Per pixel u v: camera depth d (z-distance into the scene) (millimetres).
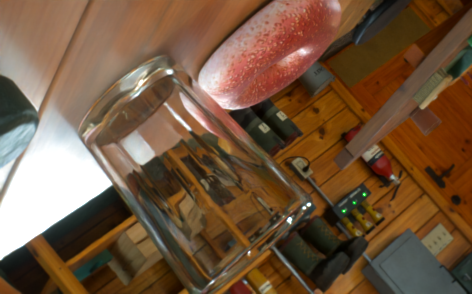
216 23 527
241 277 4875
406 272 5855
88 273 4825
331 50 6520
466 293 5936
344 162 3610
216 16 517
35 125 369
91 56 435
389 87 6671
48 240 5165
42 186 537
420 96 3301
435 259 5977
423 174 6398
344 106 6444
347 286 5797
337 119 6371
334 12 582
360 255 5641
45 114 451
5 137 356
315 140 6228
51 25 380
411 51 3320
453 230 6275
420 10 7106
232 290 4869
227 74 557
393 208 6186
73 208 621
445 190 6398
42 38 383
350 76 6581
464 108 6820
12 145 367
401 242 5949
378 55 6761
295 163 6036
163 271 5433
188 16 485
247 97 597
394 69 6753
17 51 377
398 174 6330
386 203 6186
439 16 7158
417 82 3254
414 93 3284
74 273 4802
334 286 5767
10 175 487
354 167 6233
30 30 370
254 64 556
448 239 6212
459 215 6339
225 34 555
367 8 3532
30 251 4631
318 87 6190
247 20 558
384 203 6181
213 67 558
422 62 3208
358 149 3545
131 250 4897
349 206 5941
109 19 416
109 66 462
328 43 607
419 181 6334
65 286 4554
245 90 586
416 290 5818
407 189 6297
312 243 5759
